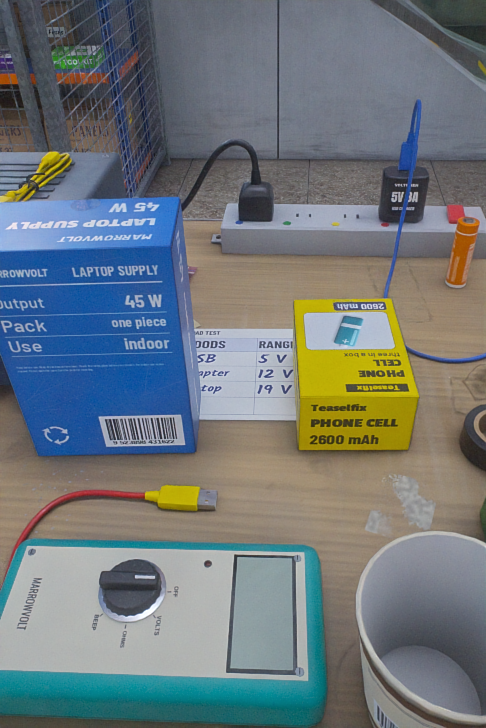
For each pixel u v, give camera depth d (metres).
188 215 2.684
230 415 0.448
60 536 0.374
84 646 0.284
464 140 2.987
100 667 0.277
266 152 3.124
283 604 0.296
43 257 0.323
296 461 0.413
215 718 0.278
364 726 0.287
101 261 0.325
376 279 0.583
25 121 2.691
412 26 2.696
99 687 0.272
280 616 0.292
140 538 0.371
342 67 2.833
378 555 0.258
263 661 0.276
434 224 0.600
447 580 0.279
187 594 0.303
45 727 0.292
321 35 2.757
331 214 0.624
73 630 0.290
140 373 0.375
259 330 0.526
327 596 0.338
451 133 2.972
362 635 0.232
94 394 0.386
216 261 0.618
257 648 0.281
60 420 0.401
